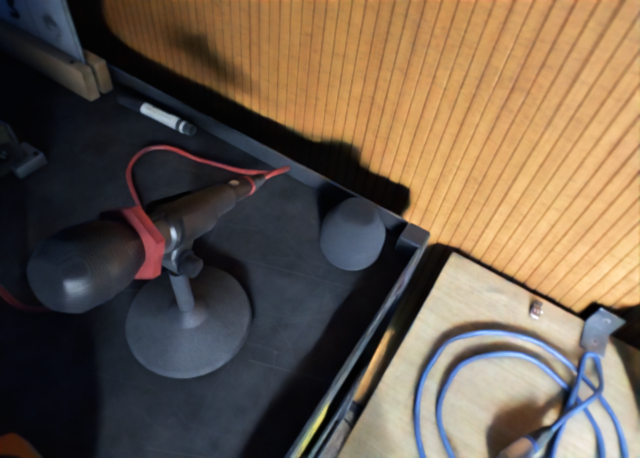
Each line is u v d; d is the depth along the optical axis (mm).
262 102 672
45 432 380
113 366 421
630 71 386
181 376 413
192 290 456
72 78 649
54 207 533
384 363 978
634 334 559
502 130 487
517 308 573
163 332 427
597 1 368
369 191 664
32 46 656
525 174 505
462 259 615
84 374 414
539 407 494
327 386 428
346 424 1222
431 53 477
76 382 408
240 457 382
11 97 653
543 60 420
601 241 504
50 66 664
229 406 408
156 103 675
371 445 454
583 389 512
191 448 383
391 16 476
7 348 422
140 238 296
